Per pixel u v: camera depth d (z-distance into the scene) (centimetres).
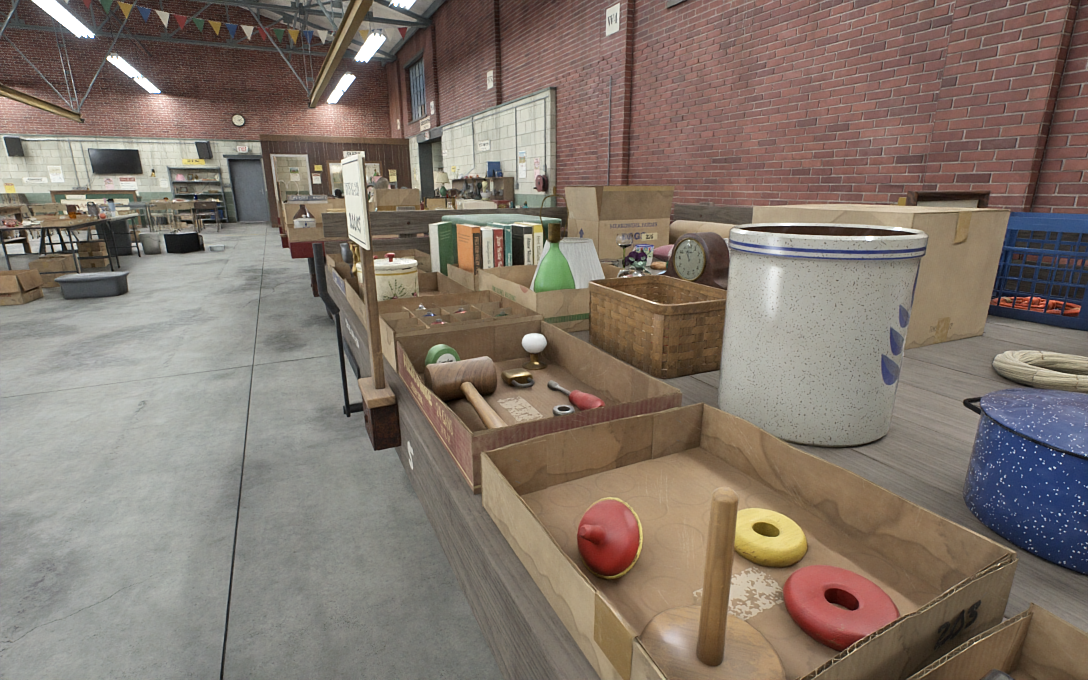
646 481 69.2
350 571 170.0
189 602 157.7
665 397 76.6
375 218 264.0
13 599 159.2
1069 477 51.9
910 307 76.3
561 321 138.5
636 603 49.0
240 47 1561.3
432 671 134.9
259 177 1843.0
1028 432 54.9
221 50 1694.0
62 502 208.1
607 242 272.2
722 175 555.0
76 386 329.2
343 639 144.6
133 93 1625.6
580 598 43.2
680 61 589.3
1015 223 148.8
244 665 136.9
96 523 195.0
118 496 211.9
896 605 48.6
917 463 74.0
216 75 1703.7
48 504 206.8
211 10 1659.1
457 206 510.2
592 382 100.8
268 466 234.1
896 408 92.4
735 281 83.4
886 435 82.3
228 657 139.2
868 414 77.2
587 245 162.4
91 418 283.6
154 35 1614.7
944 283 124.1
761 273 77.7
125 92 1617.0
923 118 379.9
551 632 46.4
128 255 959.4
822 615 44.7
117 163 1642.1
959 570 48.7
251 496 211.5
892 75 394.8
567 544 57.1
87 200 1503.4
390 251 256.7
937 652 41.8
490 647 59.6
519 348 117.8
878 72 403.5
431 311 135.7
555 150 865.8
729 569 38.8
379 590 162.0
